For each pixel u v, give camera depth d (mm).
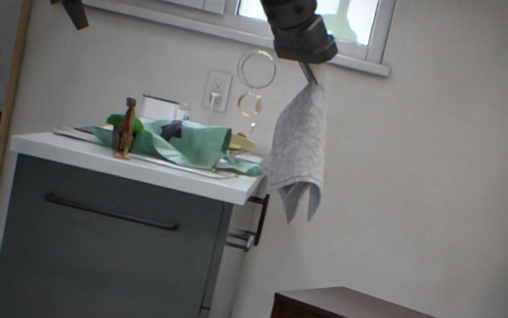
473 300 3207
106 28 3079
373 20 3126
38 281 1983
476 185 3139
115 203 1950
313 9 1622
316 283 3209
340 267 3198
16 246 1971
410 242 3177
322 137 1731
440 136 3114
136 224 1957
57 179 1945
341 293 2693
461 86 3084
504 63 3068
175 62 3092
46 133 2111
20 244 1970
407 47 3066
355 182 3147
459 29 3053
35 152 1906
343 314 2418
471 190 3142
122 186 1944
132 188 1944
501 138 3110
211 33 3055
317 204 1753
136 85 3108
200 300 1982
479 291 3201
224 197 1913
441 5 3041
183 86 3105
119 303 1987
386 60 3075
